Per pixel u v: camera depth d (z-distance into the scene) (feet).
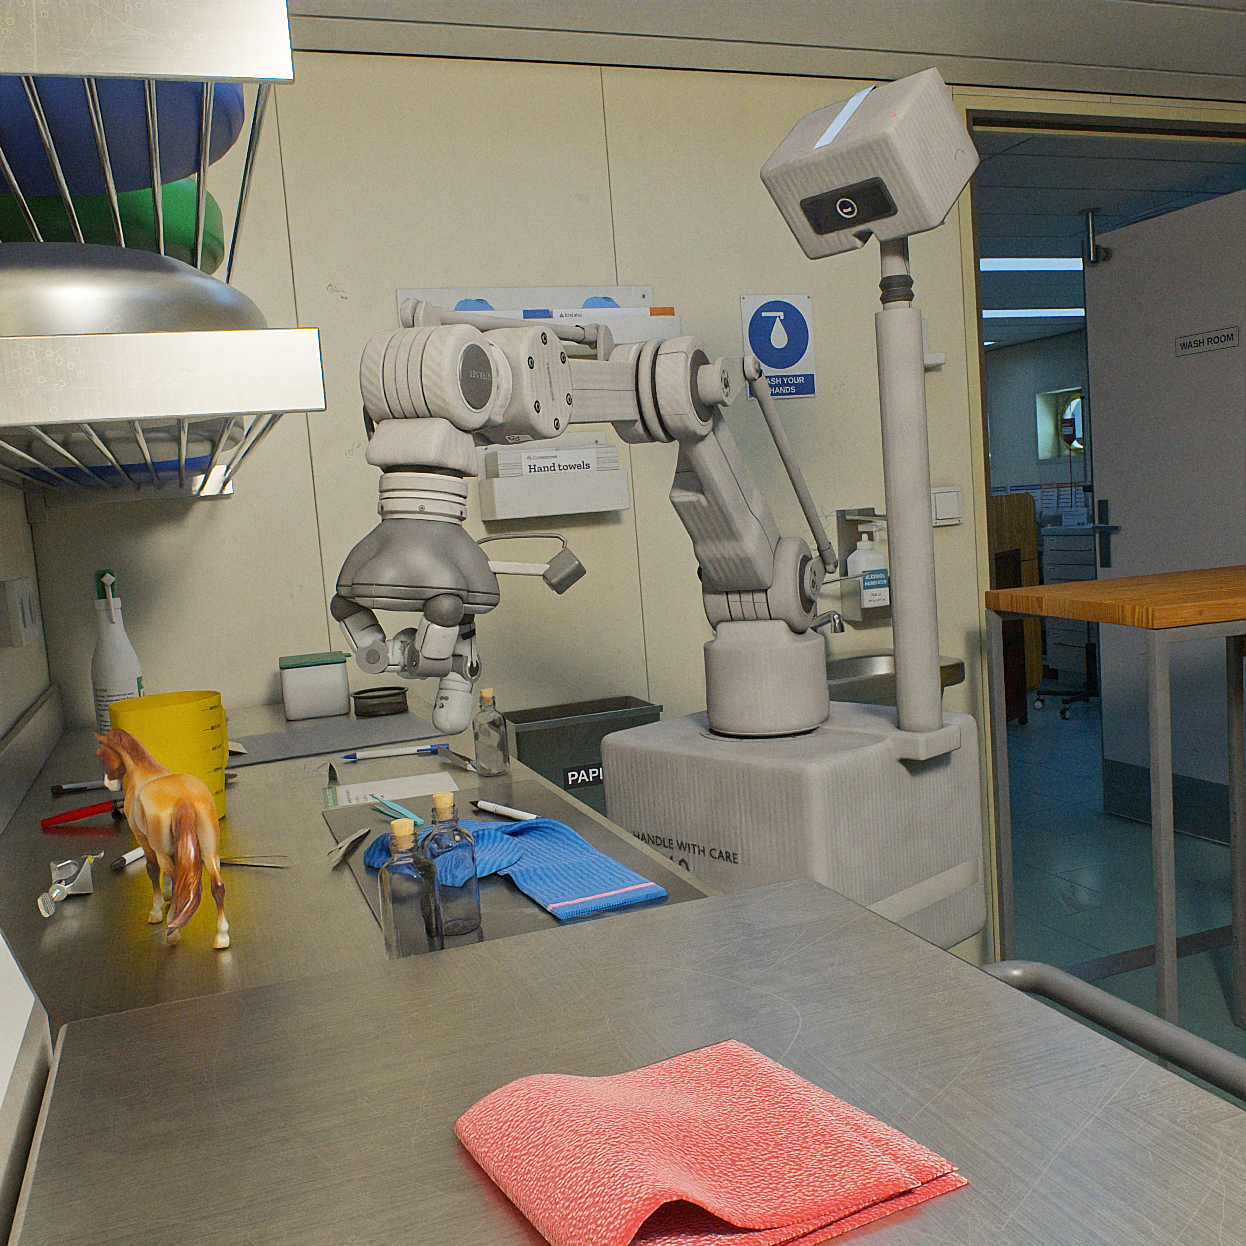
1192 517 12.241
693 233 7.785
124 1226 1.522
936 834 4.743
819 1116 1.622
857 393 8.275
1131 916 10.613
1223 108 9.201
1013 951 7.841
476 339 2.636
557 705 7.670
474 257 7.311
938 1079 1.741
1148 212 13.071
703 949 2.323
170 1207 1.559
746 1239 1.358
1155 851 6.251
